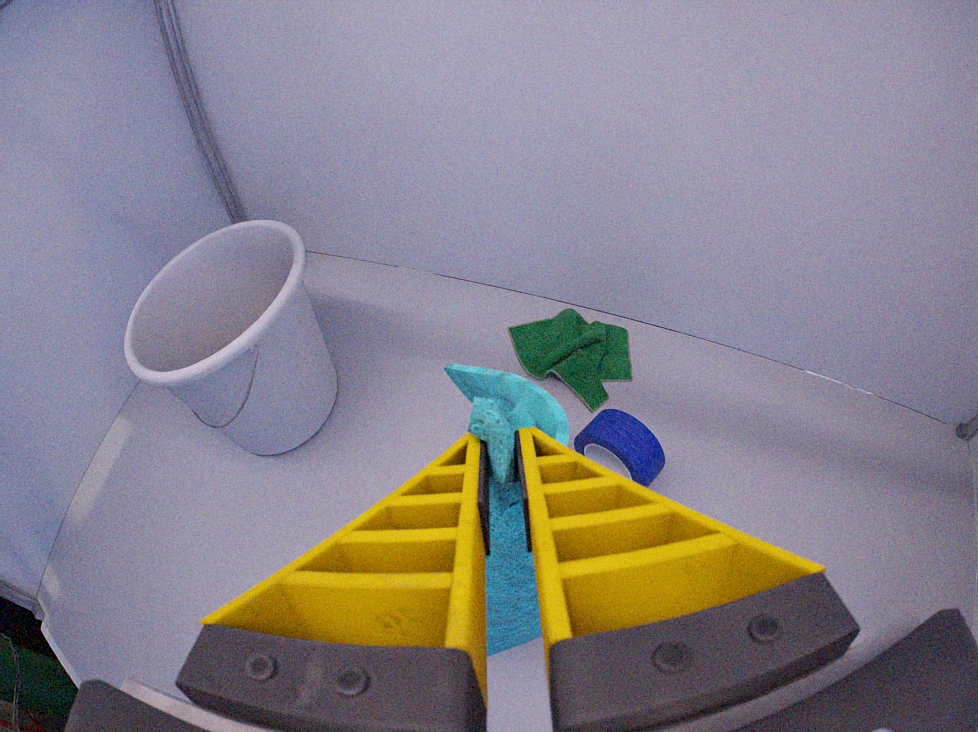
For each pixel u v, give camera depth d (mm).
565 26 417
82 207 502
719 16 329
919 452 560
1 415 392
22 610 601
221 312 651
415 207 753
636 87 454
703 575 57
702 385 692
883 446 583
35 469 482
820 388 671
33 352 465
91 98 410
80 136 429
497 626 205
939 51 166
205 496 607
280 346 505
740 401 669
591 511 80
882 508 516
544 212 671
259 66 569
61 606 436
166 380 405
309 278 899
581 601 58
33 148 331
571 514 80
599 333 710
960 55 138
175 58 535
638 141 516
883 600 421
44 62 249
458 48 485
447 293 843
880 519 505
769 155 445
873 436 599
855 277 506
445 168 664
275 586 56
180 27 495
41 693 365
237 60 562
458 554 63
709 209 552
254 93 622
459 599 53
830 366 659
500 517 122
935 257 389
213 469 636
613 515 68
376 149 671
